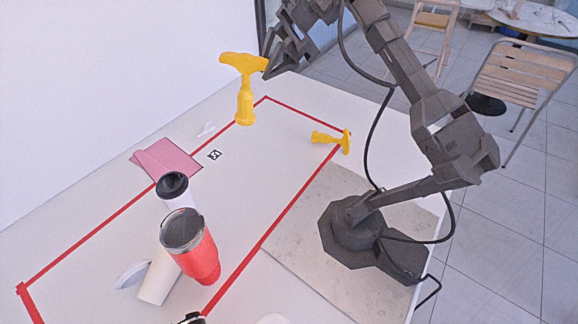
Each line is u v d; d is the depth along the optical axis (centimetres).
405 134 102.0
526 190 173.3
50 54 69.6
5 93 65.2
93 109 83.6
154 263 61.3
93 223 77.3
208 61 114.0
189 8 96.9
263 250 70.3
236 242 72.5
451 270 138.7
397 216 75.4
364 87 263.5
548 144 202.6
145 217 78.5
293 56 44.4
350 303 60.1
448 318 123.6
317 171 89.8
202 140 101.7
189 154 96.6
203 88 117.8
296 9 41.4
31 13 63.4
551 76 146.2
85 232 75.4
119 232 75.2
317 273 64.9
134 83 91.1
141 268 60.7
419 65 37.8
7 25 60.5
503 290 131.5
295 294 63.0
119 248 71.8
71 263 69.2
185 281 65.5
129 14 81.3
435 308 126.5
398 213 76.1
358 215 58.1
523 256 143.1
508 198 169.3
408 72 36.7
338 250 67.9
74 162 85.3
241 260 69.0
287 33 44.5
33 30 65.0
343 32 338.9
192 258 50.7
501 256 143.4
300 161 93.1
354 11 39.2
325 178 85.7
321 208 77.8
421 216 75.3
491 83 184.3
